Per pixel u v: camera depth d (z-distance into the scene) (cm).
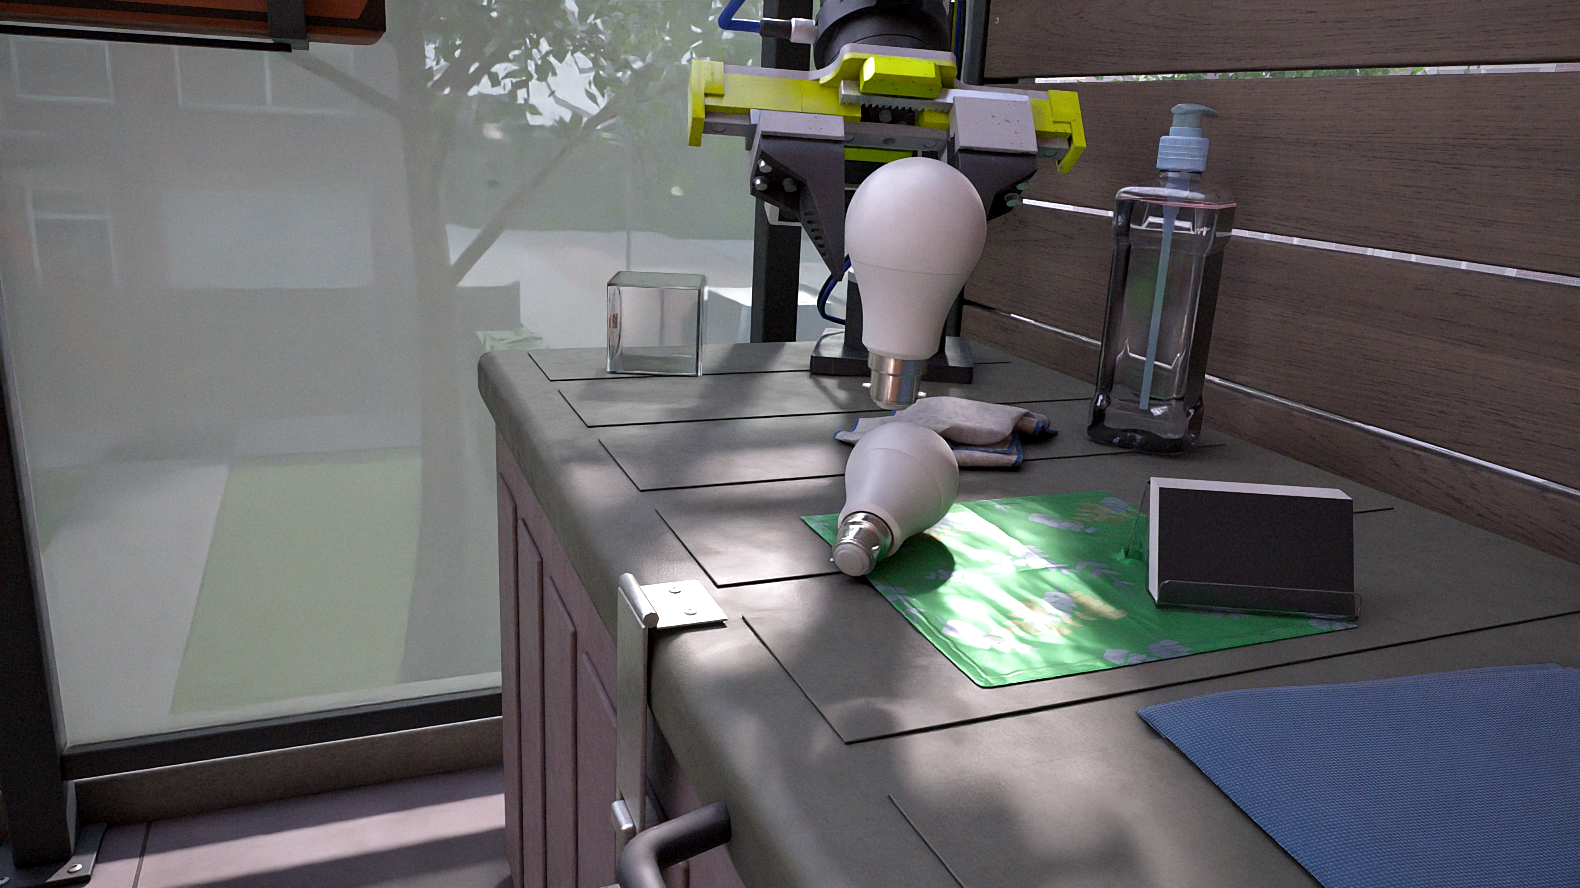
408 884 110.9
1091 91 107.3
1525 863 33.7
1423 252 75.7
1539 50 67.7
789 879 33.7
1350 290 81.3
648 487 65.0
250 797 121.9
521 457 78.6
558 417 79.5
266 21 82.0
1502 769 38.8
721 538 57.7
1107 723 41.7
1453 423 74.4
